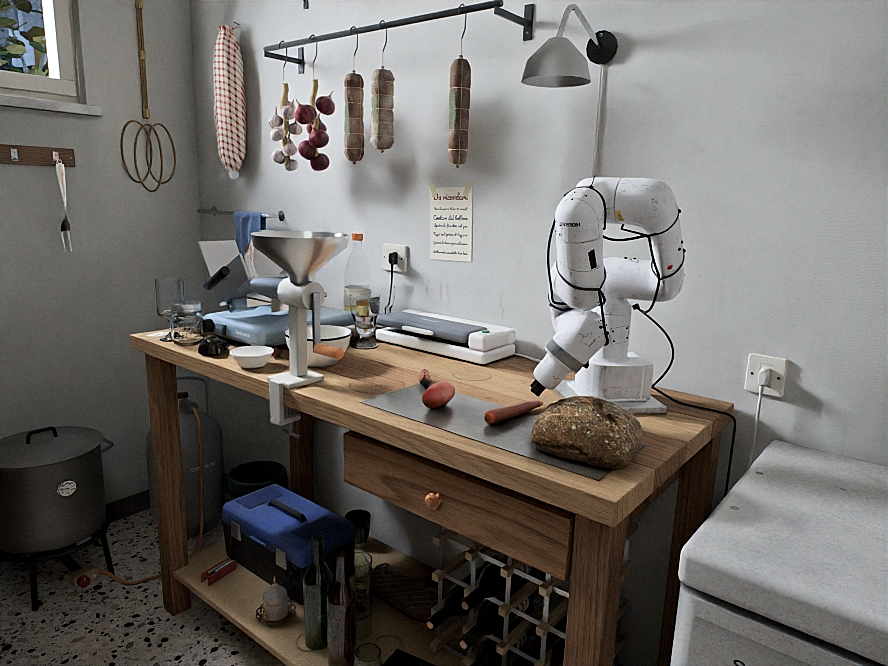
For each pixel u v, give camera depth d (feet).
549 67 3.941
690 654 2.741
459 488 3.558
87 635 6.002
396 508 6.736
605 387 4.099
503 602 4.786
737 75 4.051
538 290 5.225
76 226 7.187
